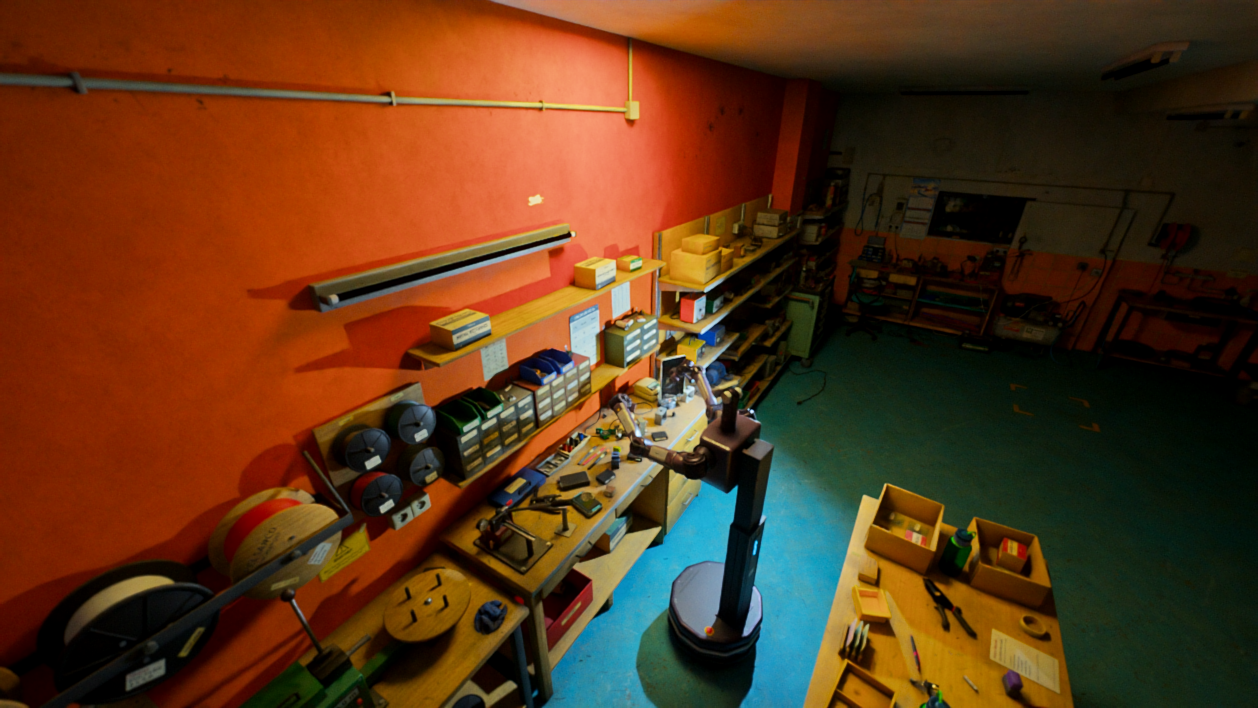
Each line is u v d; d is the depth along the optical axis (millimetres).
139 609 1185
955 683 1700
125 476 1239
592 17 2039
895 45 2588
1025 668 1750
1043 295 5964
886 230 6963
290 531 1456
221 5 1172
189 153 1190
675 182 3315
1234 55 2677
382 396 1810
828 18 1959
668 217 3355
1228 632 2791
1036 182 5910
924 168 6418
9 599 1119
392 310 1757
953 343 6429
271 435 1513
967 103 5959
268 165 1332
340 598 1874
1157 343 5900
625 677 2500
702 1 1725
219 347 1341
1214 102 3125
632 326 3058
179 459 1327
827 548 3285
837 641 1830
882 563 2160
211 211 1253
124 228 1127
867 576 2056
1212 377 5686
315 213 1462
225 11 1181
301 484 1632
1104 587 3049
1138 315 5891
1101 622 2832
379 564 1992
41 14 956
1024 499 3756
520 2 1800
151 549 1324
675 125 3126
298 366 1530
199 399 1332
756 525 2245
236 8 1197
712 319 3497
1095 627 2803
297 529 1473
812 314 5350
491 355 2237
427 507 2076
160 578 1313
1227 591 3040
